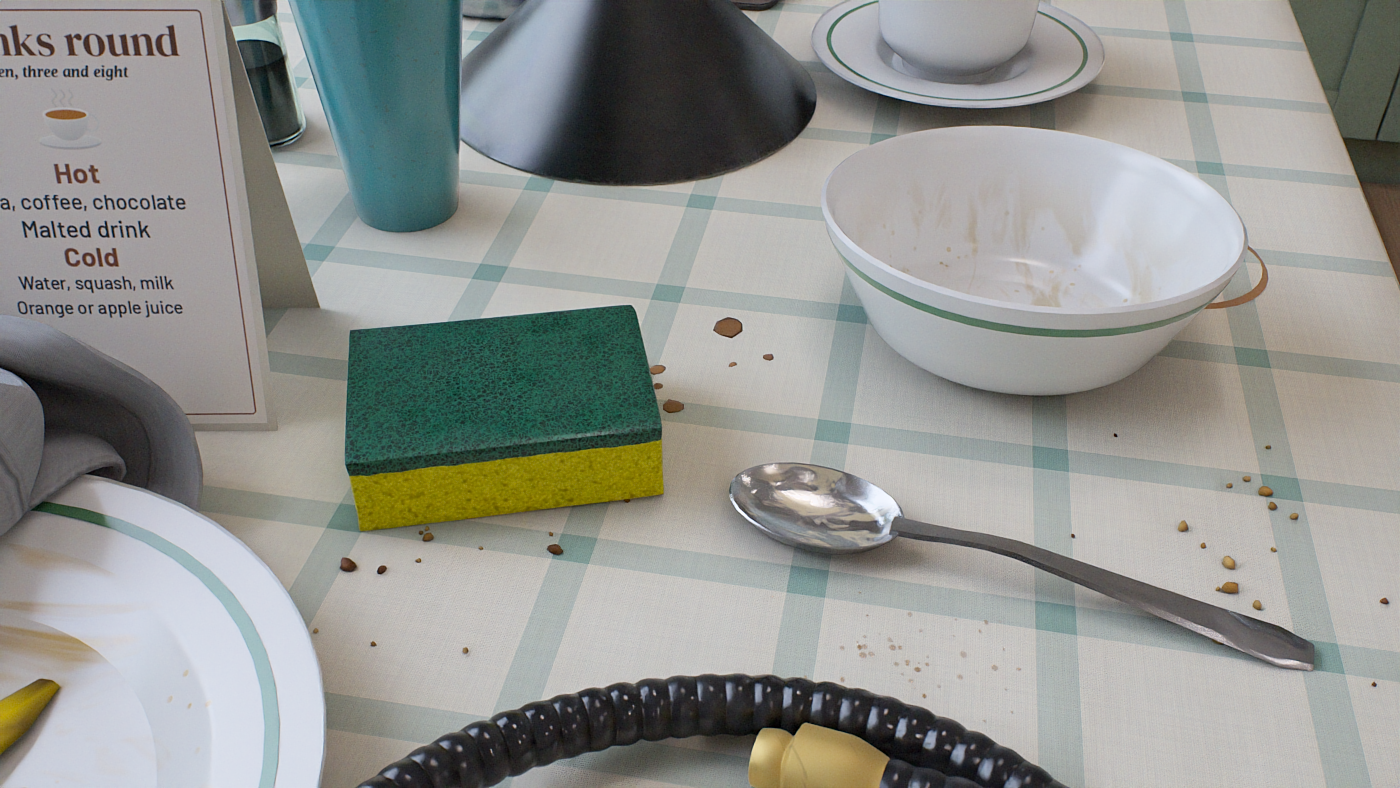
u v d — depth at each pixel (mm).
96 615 396
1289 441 481
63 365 425
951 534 423
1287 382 507
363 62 526
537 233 586
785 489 452
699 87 632
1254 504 455
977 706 387
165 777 356
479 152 641
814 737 346
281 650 373
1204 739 379
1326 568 432
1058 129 666
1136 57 731
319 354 515
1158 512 451
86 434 446
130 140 439
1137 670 398
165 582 396
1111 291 539
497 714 354
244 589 391
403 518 439
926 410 492
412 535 439
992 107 645
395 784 326
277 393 496
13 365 423
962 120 673
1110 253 544
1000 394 500
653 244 580
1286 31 759
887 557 433
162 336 465
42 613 401
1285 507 454
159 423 443
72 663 389
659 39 630
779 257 573
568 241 581
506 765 345
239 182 445
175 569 399
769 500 449
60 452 428
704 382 504
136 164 442
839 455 472
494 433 432
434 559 430
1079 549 437
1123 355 462
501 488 438
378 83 532
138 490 421
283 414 487
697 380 505
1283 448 478
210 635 381
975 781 351
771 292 552
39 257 453
